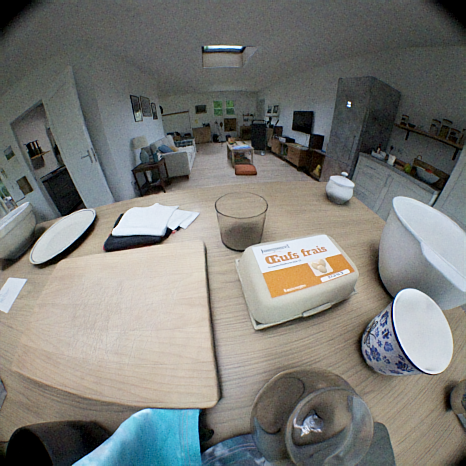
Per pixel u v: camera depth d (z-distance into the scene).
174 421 0.089
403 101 0.967
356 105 1.232
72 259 0.248
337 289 0.157
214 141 6.938
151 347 0.149
